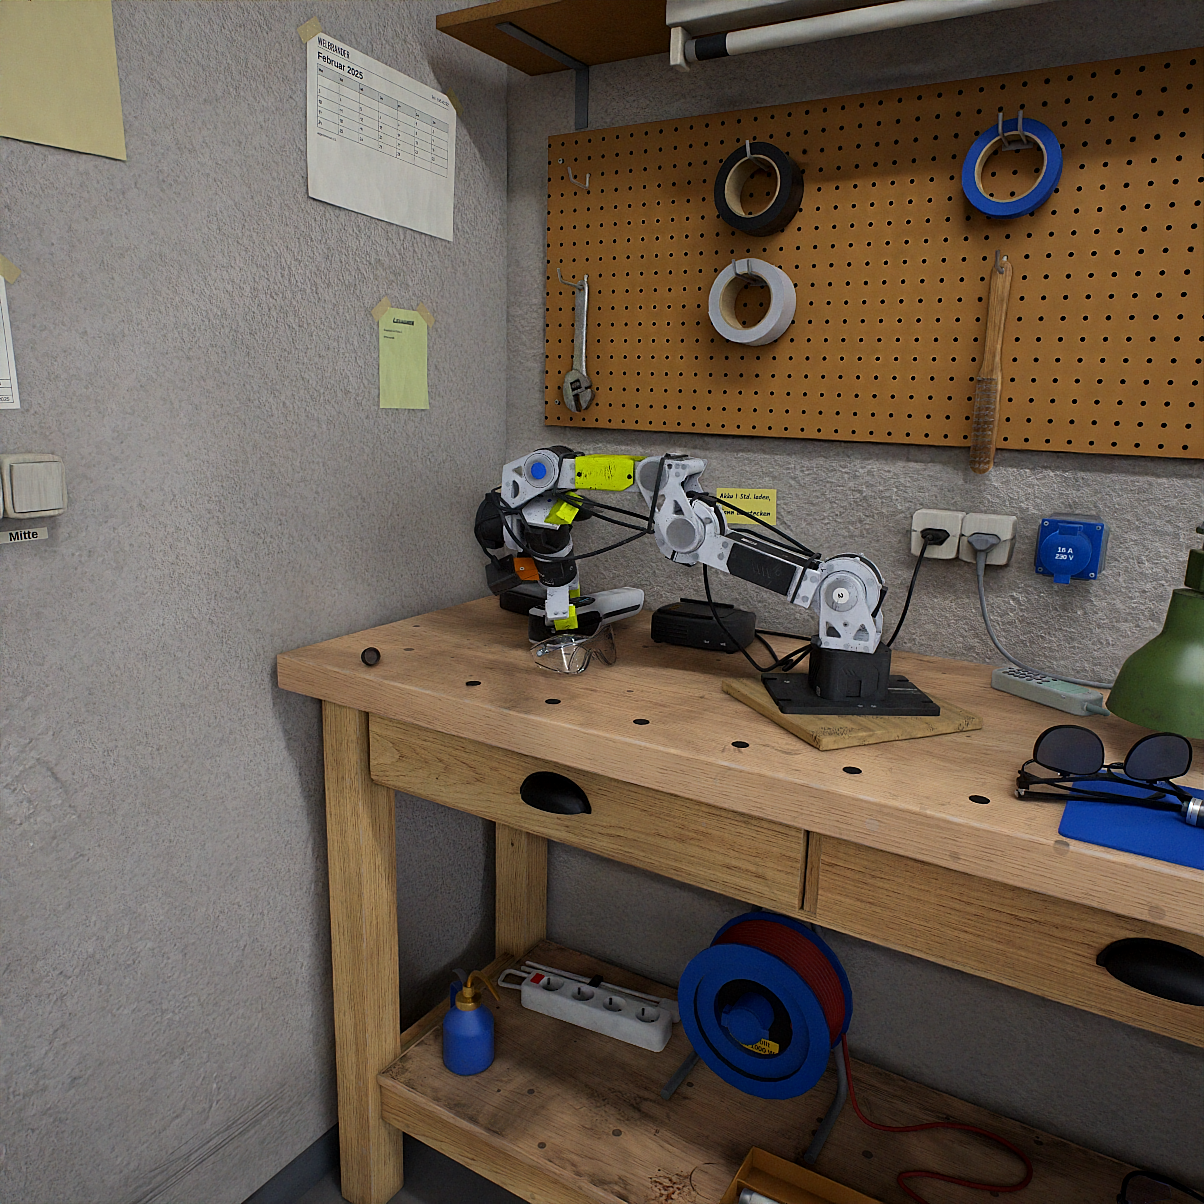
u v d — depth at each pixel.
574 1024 1.549
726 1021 1.328
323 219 1.291
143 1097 1.233
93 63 1.003
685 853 1.062
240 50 1.151
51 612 1.046
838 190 1.305
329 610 1.395
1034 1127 1.409
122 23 1.026
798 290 1.357
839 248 1.317
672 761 0.984
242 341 1.208
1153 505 1.192
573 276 1.546
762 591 1.491
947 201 1.236
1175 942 0.814
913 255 1.269
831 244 1.322
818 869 0.995
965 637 1.340
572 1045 1.500
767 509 1.462
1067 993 0.869
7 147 0.946
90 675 1.094
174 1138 1.284
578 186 1.513
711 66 1.391
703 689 1.183
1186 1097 1.291
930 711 1.060
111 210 1.043
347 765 1.319
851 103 1.277
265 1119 1.423
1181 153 1.098
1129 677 0.979
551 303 1.576
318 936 1.466
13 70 0.938
